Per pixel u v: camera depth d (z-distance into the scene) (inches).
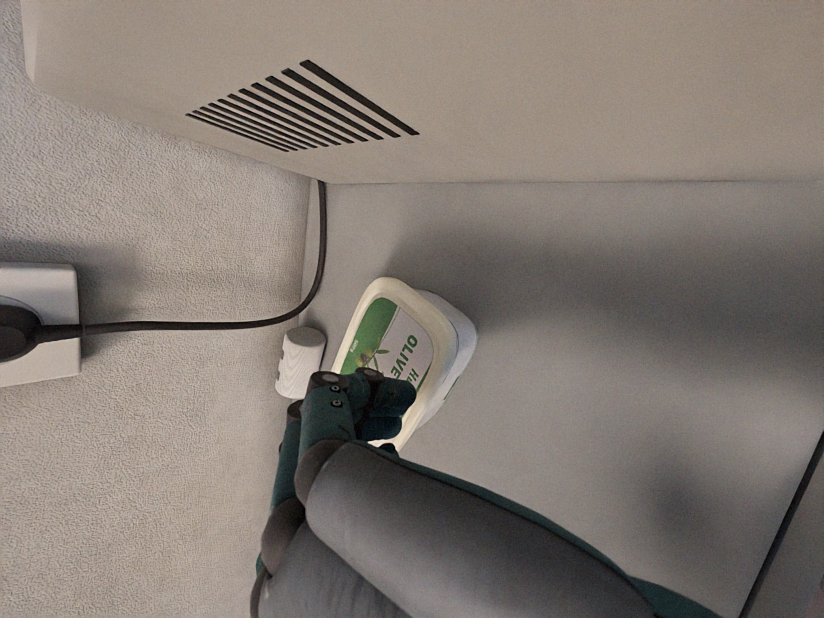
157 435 12.13
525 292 8.40
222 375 13.57
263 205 13.23
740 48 2.57
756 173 5.03
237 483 15.43
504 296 8.78
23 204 8.31
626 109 3.75
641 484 6.97
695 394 6.32
